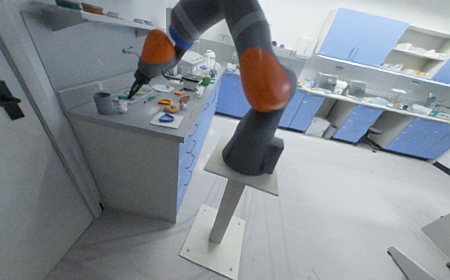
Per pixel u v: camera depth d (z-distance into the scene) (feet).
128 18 3.511
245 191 5.505
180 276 3.271
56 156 2.596
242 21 1.621
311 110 9.503
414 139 9.768
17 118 1.987
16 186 2.145
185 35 1.998
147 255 3.461
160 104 3.421
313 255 4.133
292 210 5.209
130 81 3.934
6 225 2.129
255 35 1.583
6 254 2.202
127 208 4.000
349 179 7.283
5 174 2.002
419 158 10.711
